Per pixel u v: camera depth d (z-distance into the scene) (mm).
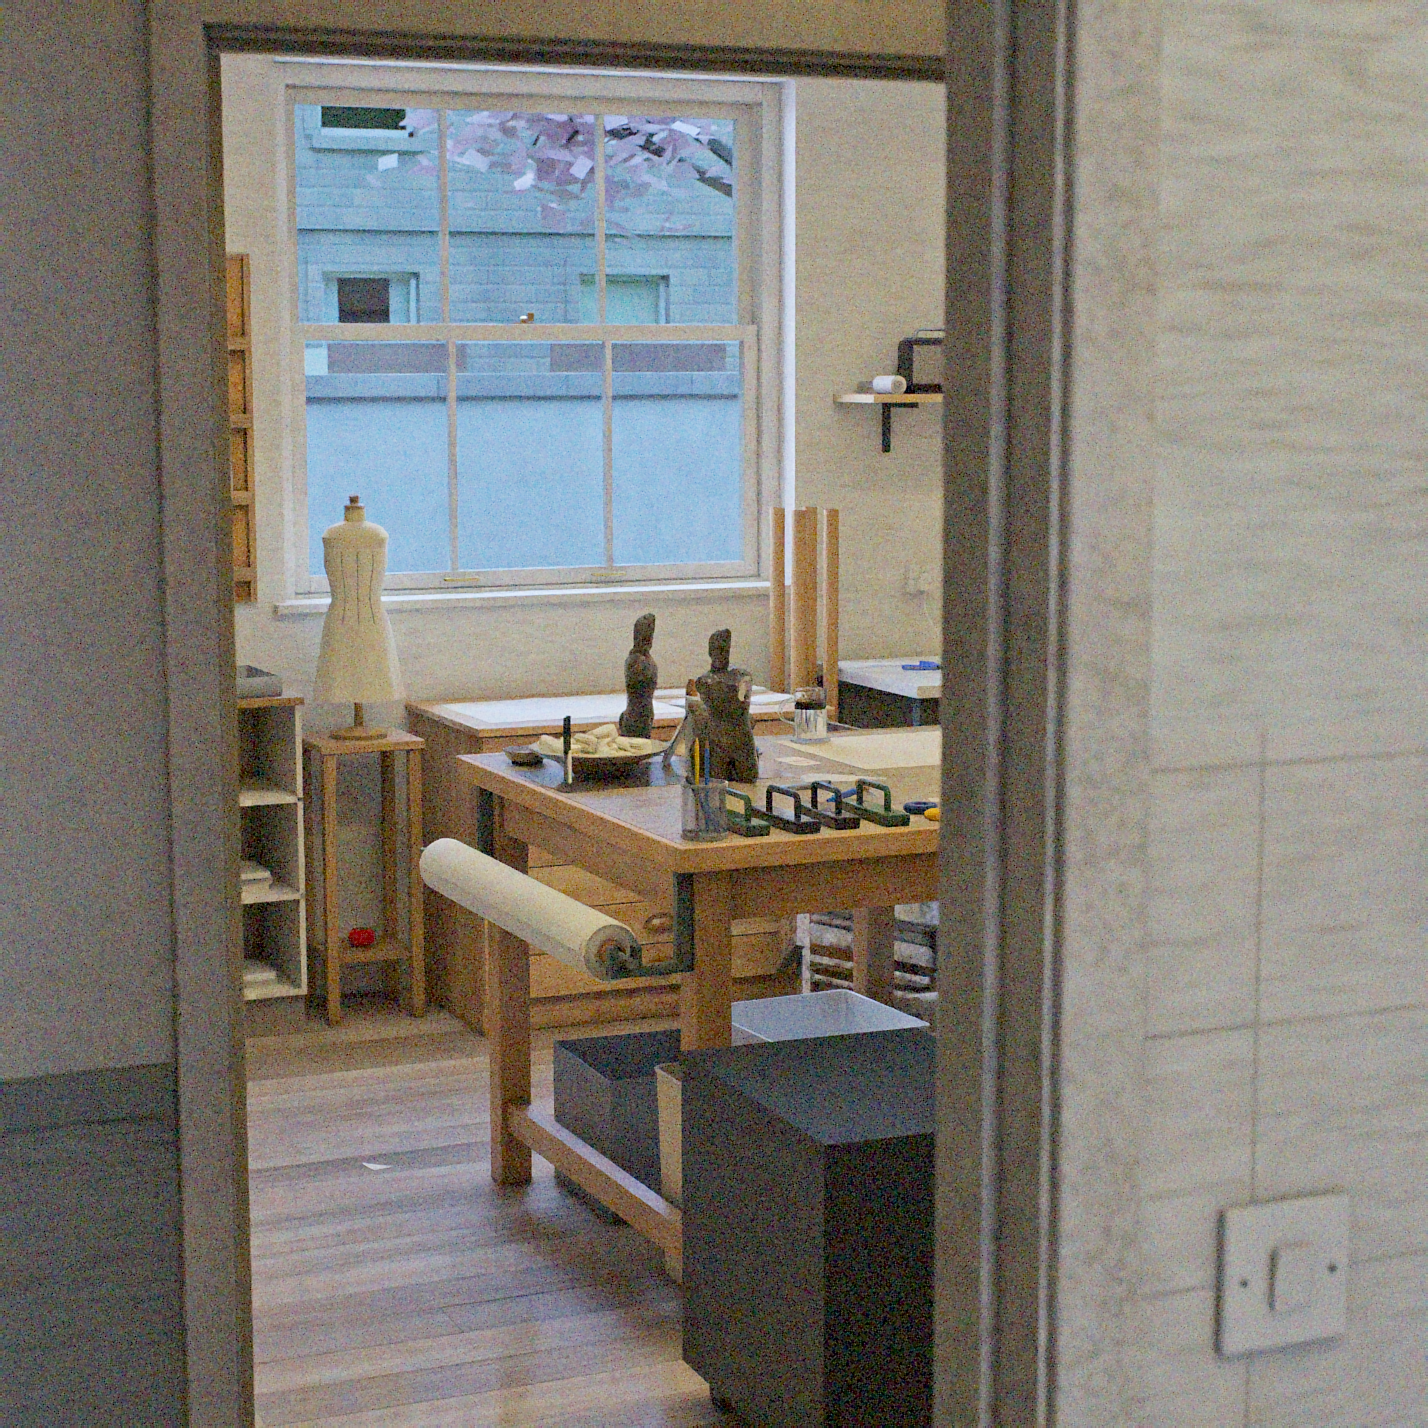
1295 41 1485
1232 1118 1554
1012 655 1504
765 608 7858
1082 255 1435
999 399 1488
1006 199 1475
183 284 2558
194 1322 2682
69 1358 2650
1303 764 1545
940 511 8052
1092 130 1428
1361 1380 1614
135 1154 2653
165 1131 2662
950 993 1591
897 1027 5841
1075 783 1472
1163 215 1465
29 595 2548
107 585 2576
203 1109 2660
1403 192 1526
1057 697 1474
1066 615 1461
